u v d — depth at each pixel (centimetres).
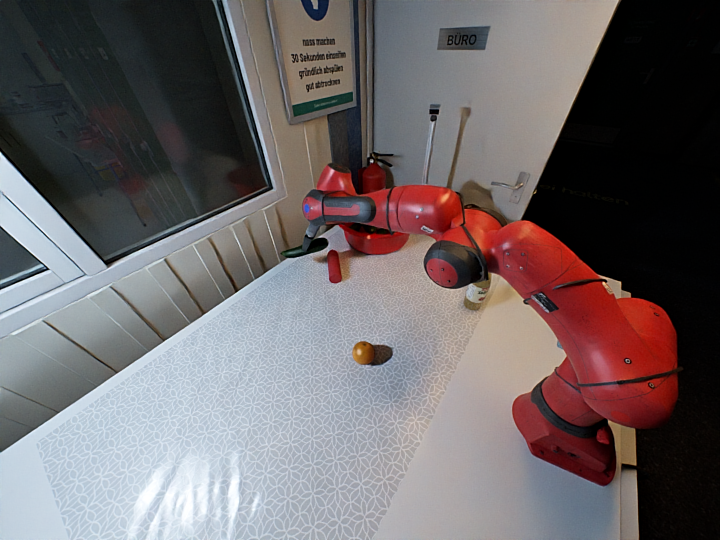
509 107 108.5
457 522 53.5
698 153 381.1
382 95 143.6
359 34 124.1
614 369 38.0
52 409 82.2
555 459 60.2
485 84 109.9
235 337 88.0
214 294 114.3
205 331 90.1
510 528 52.7
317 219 69.0
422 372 77.4
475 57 107.4
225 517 54.7
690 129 400.8
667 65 382.3
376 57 134.9
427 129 136.6
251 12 85.0
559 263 41.2
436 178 147.8
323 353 82.8
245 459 62.3
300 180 129.1
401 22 118.9
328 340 86.4
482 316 92.5
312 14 99.7
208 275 108.5
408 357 81.2
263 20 88.7
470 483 58.1
